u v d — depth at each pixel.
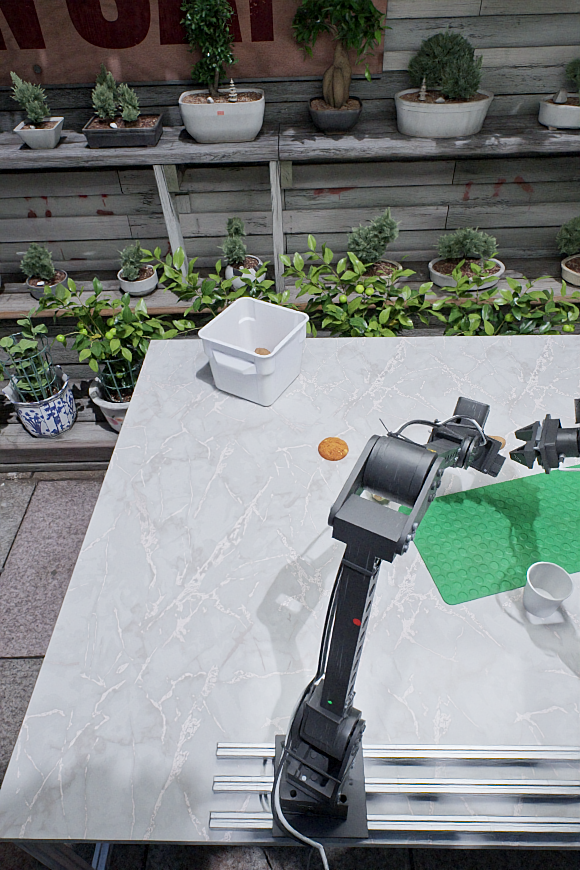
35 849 0.960
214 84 1.900
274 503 1.324
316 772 0.832
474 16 1.908
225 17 1.730
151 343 1.800
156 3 1.843
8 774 0.932
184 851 1.459
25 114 2.079
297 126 2.049
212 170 2.214
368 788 0.886
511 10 1.882
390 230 2.056
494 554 1.204
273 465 1.410
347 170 2.218
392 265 2.329
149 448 1.464
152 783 0.917
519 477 1.362
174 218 2.050
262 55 1.942
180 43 1.917
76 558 2.106
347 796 0.816
